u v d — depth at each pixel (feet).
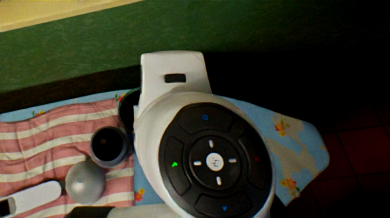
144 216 1.063
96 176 2.825
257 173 0.874
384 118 5.368
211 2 3.284
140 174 2.924
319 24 3.908
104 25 3.380
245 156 0.885
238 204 0.857
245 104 2.990
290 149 2.815
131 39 3.675
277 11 3.570
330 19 3.843
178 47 3.962
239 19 3.609
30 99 4.661
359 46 4.512
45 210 2.949
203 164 0.886
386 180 5.091
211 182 0.872
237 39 3.974
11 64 3.791
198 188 0.869
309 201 5.130
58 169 3.050
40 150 3.137
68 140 3.126
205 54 4.198
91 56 3.878
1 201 2.896
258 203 0.863
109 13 3.219
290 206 5.142
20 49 3.553
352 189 5.108
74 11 2.057
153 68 1.416
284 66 4.788
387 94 5.479
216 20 3.569
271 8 3.508
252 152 0.888
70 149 3.094
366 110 5.440
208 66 4.502
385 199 5.017
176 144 0.901
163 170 0.894
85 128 3.138
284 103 5.649
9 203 2.890
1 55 3.603
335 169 5.222
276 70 4.875
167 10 3.301
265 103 5.693
